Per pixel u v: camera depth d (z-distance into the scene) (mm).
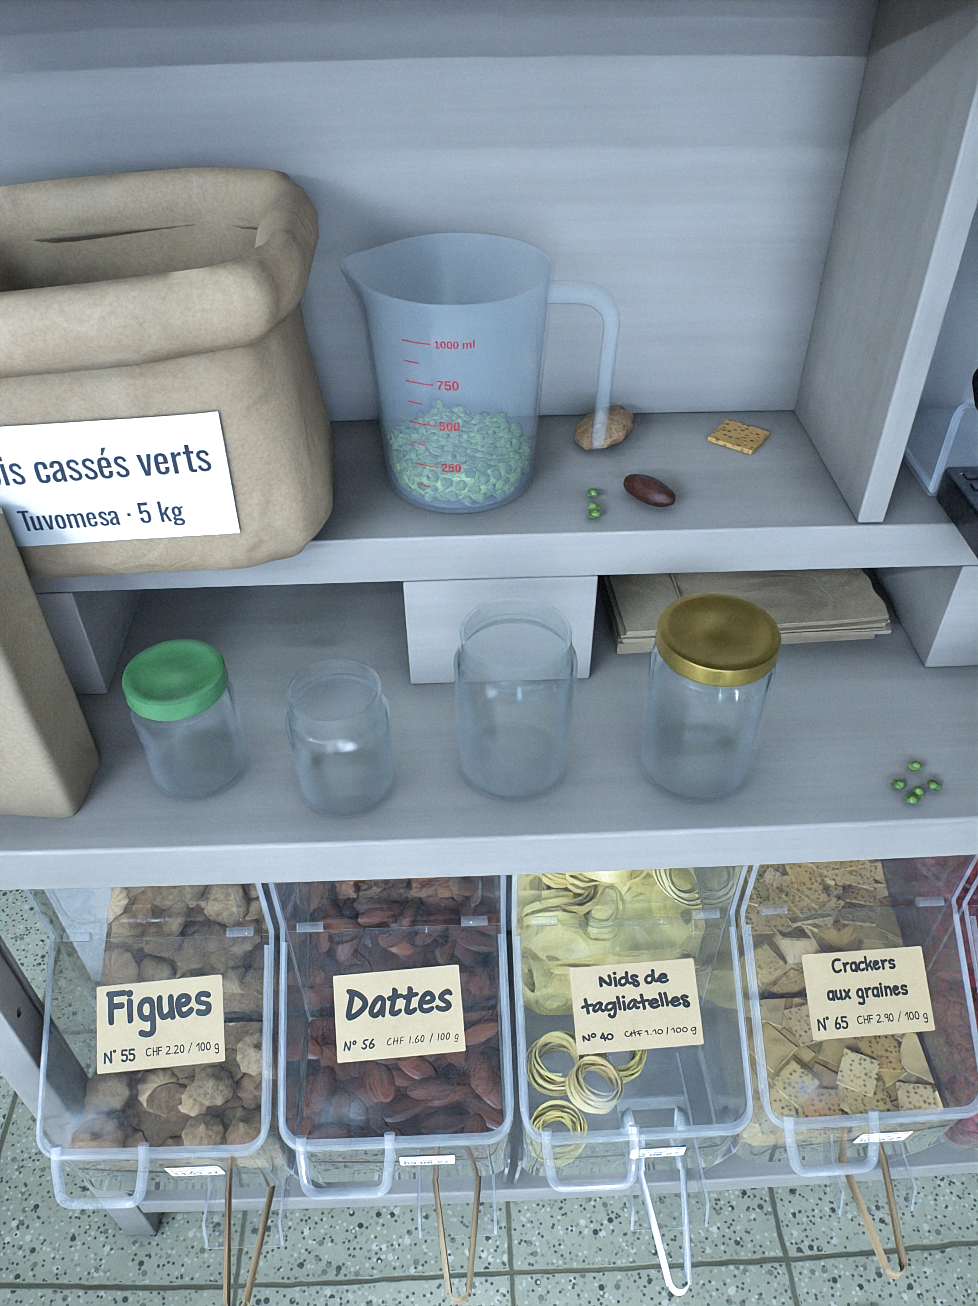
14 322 461
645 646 739
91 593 687
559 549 642
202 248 619
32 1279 1040
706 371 728
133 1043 793
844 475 657
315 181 628
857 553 653
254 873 630
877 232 589
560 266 672
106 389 510
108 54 574
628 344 712
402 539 632
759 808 631
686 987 813
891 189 567
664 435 726
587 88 598
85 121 598
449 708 701
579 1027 802
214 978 810
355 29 572
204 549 579
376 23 570
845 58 590
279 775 656
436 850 621
